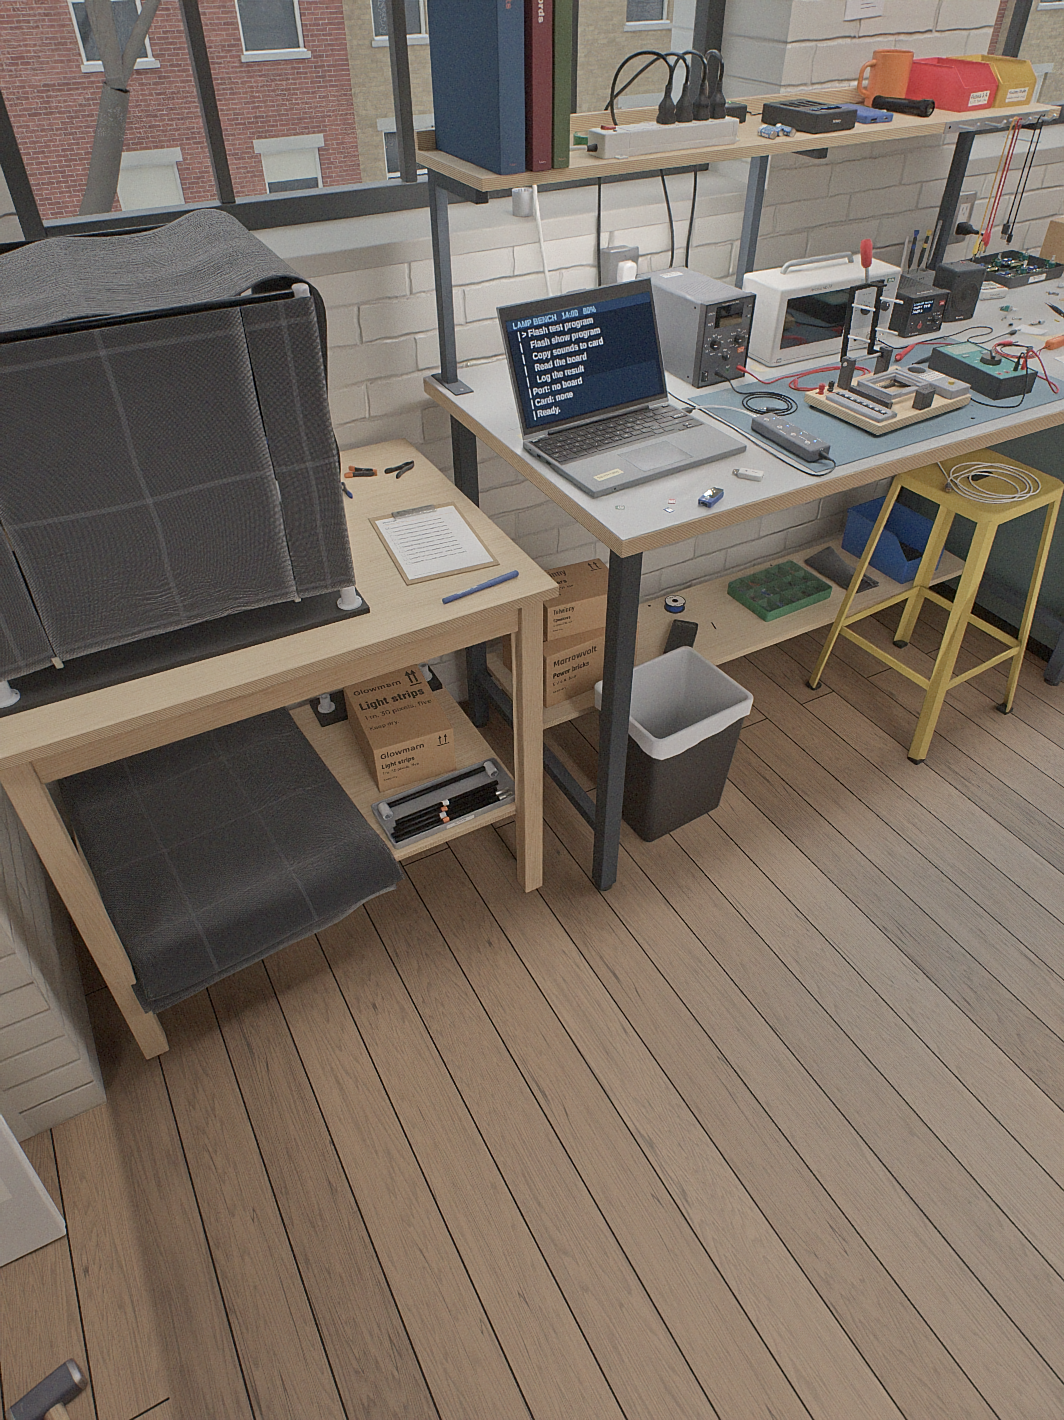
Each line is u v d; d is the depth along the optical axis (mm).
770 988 1852
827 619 2469
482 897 2025
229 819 1888
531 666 1640
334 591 1503
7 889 1490
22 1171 1421
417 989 1854
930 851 2119
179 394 1159
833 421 1726
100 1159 1604
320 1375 1366
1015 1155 1602
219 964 1656
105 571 1244
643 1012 1813
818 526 2832
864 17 1954
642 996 1840
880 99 1929
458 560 1588
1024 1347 1389
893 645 2710
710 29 2025
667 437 1651
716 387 1857
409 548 1618
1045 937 1941
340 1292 1448
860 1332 1404
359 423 1925
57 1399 1316
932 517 2810
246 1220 1528
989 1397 1343
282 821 1884
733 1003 1827
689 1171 1584
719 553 2685
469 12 1416
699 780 2088
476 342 1948
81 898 1450
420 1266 1475
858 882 2052
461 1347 1392
